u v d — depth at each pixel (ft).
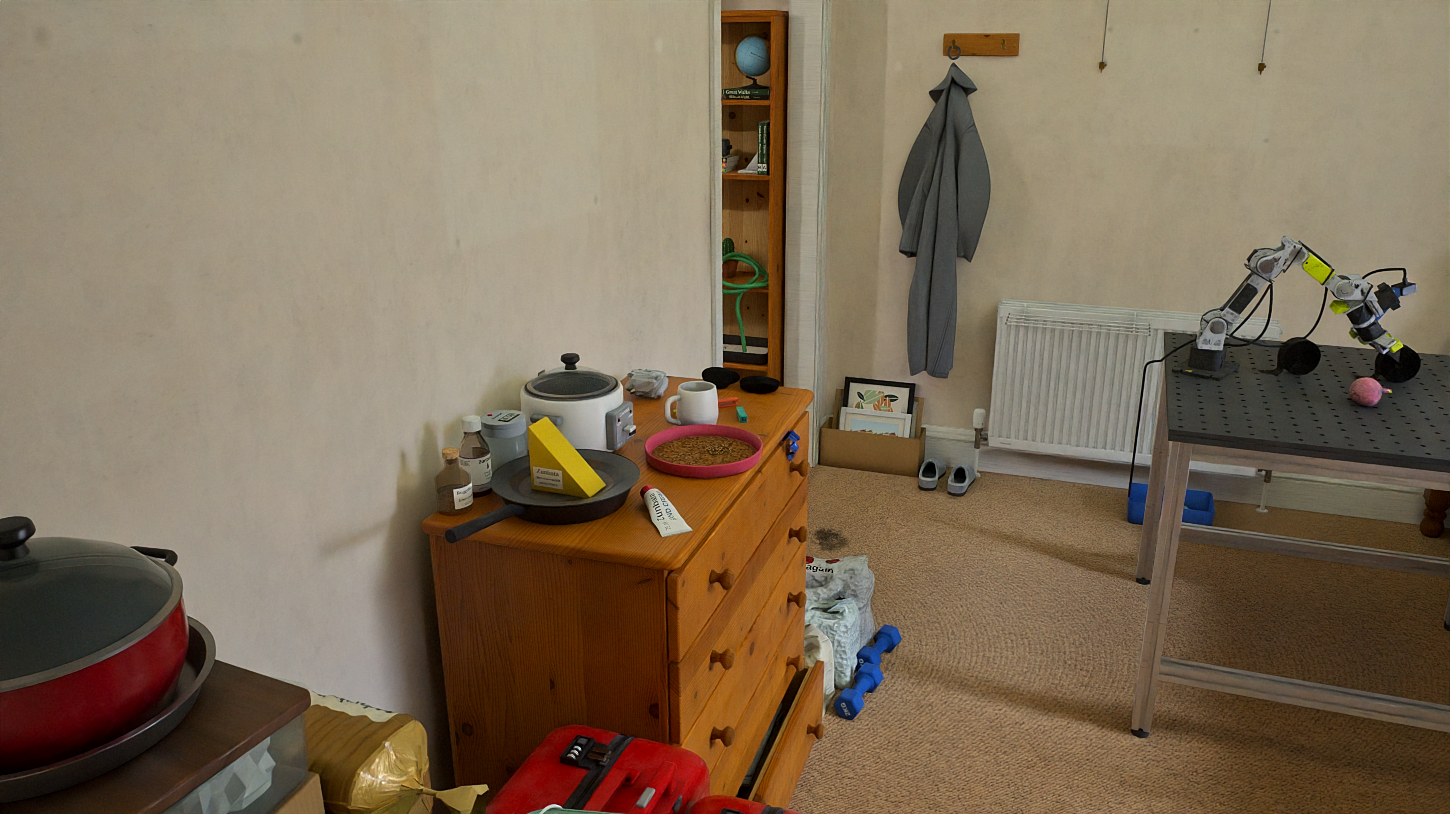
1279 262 9.002
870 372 14.843
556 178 7.204
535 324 7.147
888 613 10.990
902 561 12.094
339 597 5.521
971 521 13.100
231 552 4.776
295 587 5.197
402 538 5.987
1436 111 11.668
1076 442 13.734
